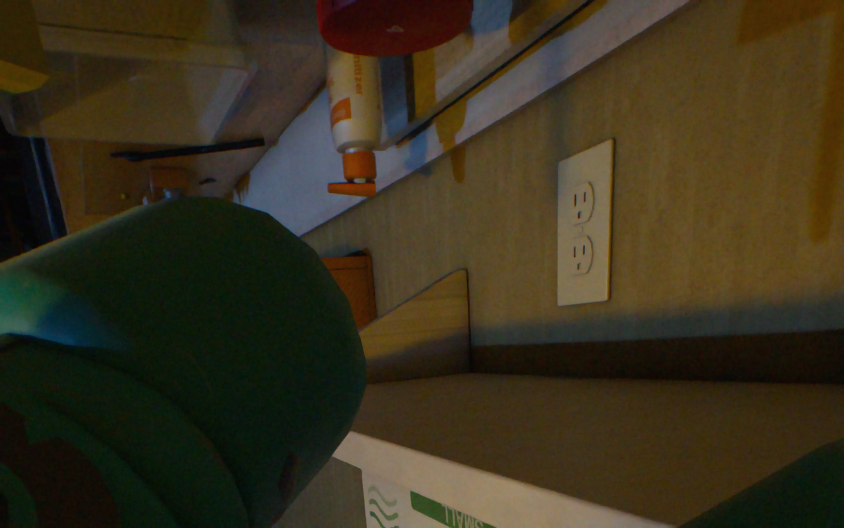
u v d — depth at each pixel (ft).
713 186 1.632
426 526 1.380
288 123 4.235
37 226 12.078
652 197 1.795
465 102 2.463
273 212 4.935
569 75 1.956
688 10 1.639
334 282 0.208
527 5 1.908
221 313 0.168
